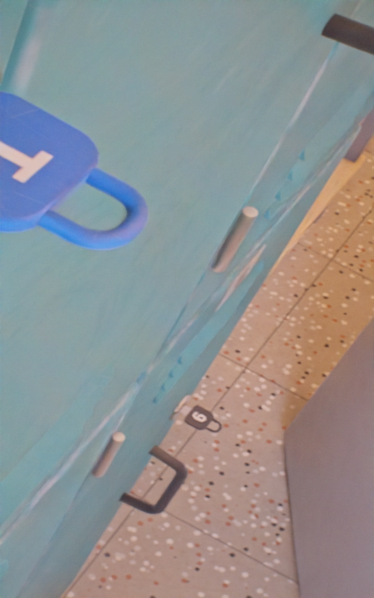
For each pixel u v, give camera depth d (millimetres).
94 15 271
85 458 821
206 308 876
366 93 850
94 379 624
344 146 1009
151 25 313
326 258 2273
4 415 477
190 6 333
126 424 913
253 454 1975
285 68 524
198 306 823
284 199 824
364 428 1726
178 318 780
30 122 203
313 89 638
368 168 2448
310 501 1850
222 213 640
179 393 1160
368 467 1694
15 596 1033
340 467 1775
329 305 2205
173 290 666
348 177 2173
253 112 525
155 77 349
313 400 1905
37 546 922
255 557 1865
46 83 272
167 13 318
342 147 1007
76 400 615
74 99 297
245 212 703
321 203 2117
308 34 519
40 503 764
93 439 790
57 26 255
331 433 1824
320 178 996
